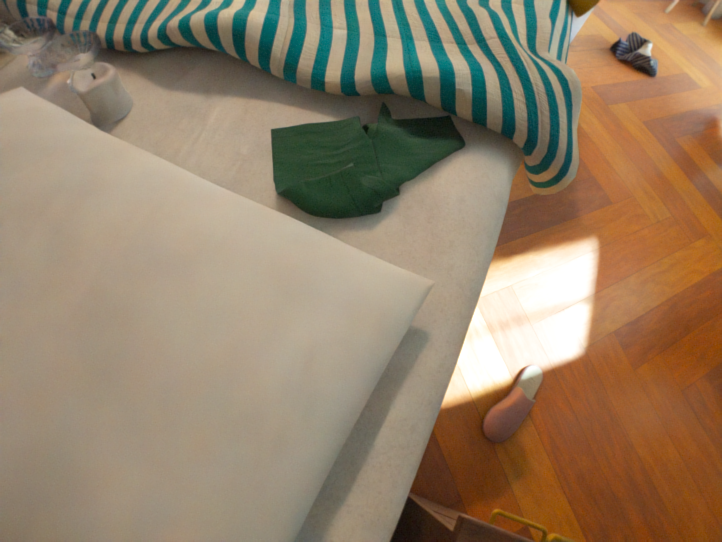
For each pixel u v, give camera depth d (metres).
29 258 0.288
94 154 0.359
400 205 0.498
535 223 1.213
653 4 2.190
